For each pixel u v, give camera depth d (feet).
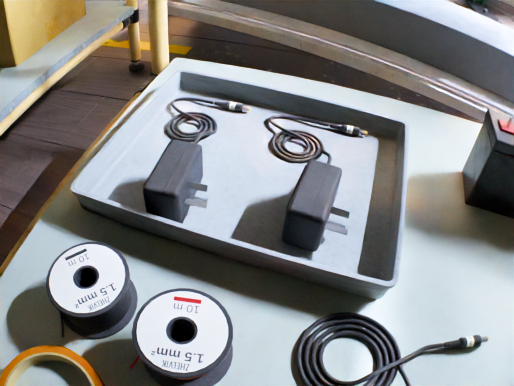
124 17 2.669
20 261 1.066
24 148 2.416
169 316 0.883
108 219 1.220
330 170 1.217
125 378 0.871
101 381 0.826
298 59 3.489
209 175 1.374
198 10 3.078
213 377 0.895
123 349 0.926
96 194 1.272
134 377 0.877
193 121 1.585
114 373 0.876
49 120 2.648
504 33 2.510
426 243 1.246
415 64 2.555
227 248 1.110
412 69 2.503
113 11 2.672
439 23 2.351
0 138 2.479
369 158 1.505
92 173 1.258
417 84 2.506
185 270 1.116
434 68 2.556
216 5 3.039
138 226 1.181
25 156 2.360
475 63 2.372
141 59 3.334
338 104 1.596
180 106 1.655
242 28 2.948
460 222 1.323
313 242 1.139
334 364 0.947
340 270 1.036
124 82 3.044
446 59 2.478
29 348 0.878
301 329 1.014
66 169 2.301
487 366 0.934
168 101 1.664
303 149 1.509
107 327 0.942
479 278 1.154
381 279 1.121
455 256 1.214
